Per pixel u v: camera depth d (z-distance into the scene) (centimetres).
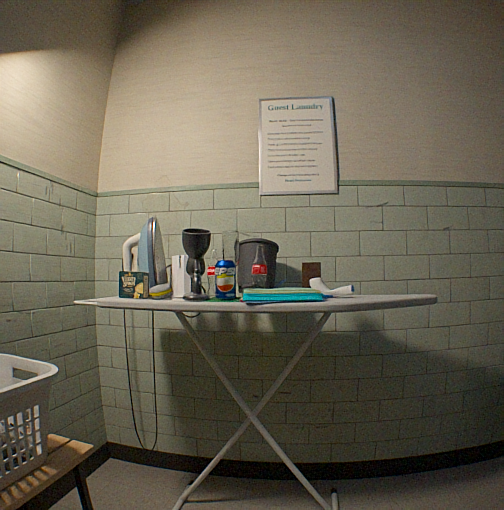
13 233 110.3
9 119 103.8
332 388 150.0
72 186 147.4
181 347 159.4
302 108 159.1
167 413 158.2
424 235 149.5
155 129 168.6
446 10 154.4
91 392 154.2
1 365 88.0
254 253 139.1
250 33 166.4
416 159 152.4
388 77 156.3
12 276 109.1
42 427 75.3
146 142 168.7
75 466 83.8
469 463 137.4
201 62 168.4
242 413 154.0
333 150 156.1
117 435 160.6
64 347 137.7
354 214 154.0
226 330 157.4
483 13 151.5
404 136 153.7
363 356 149.4
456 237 147.5
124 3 175.3
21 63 104.6
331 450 147.8
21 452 65.5
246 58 165.6
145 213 165.7
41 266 126.4
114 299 113.7
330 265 153.8
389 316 149.2
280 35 164.4
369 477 143.9
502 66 148.8
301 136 158.3
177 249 162.5
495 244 144.7
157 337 161.1
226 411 154.9
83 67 147.5
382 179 153.8
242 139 162.8
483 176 147.7
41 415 75.3
